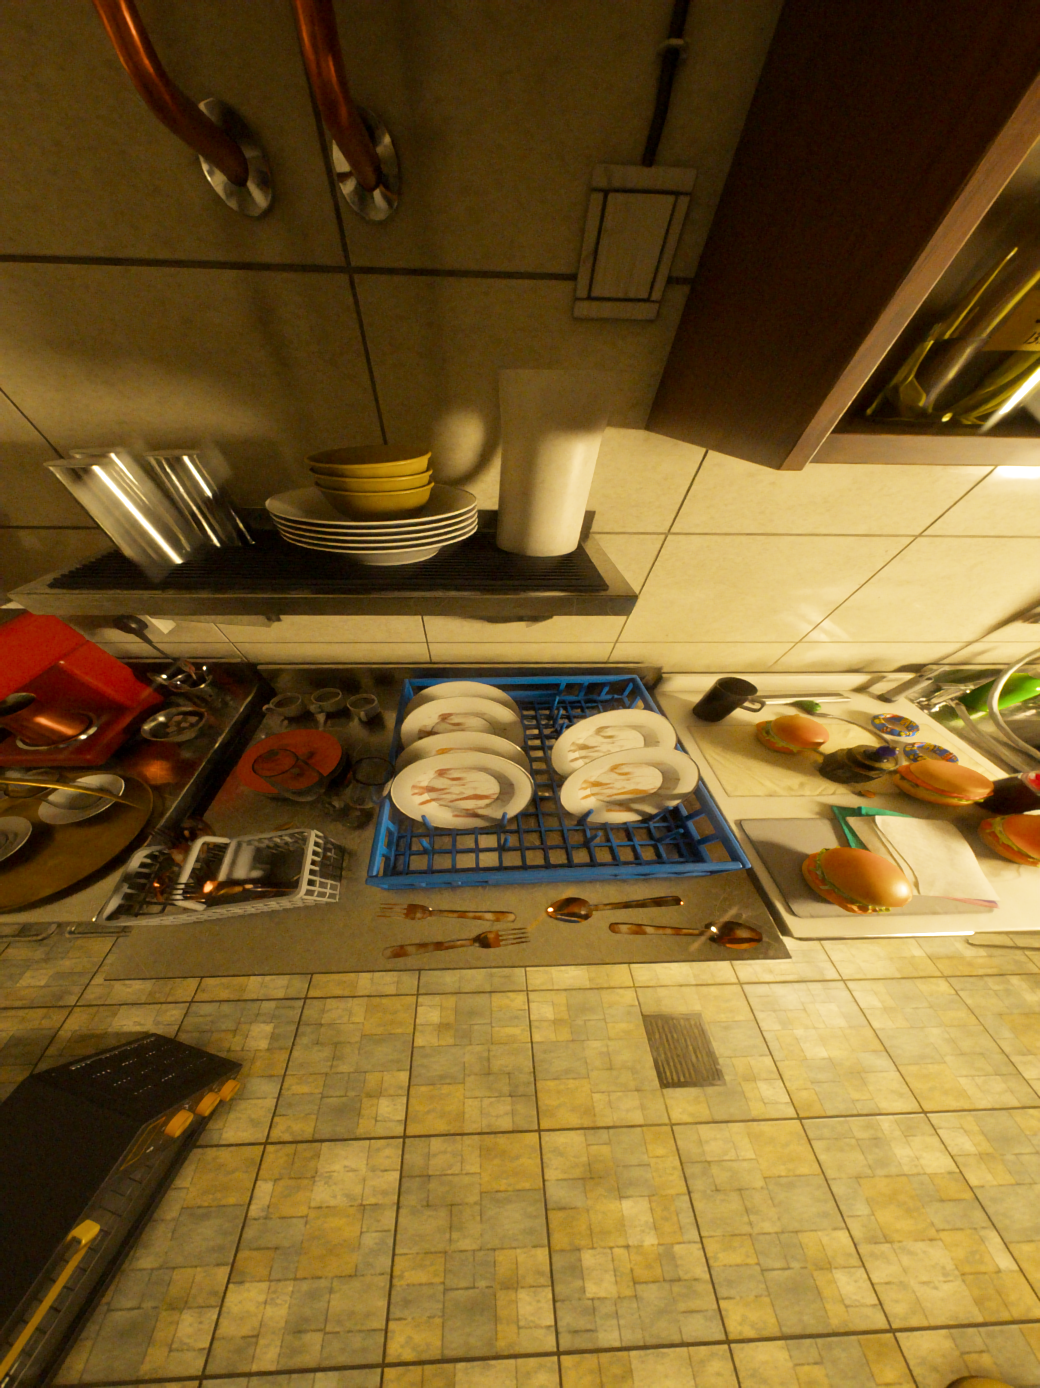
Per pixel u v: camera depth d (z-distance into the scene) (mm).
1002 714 807
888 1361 652
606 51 229
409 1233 741
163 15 217
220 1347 651
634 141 255
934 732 747
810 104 201
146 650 711
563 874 430
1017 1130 859
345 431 402
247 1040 952
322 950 445
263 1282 699
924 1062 943
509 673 757
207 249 292
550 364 357
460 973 1067
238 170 252
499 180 268
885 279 166
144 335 333
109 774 580
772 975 1077
